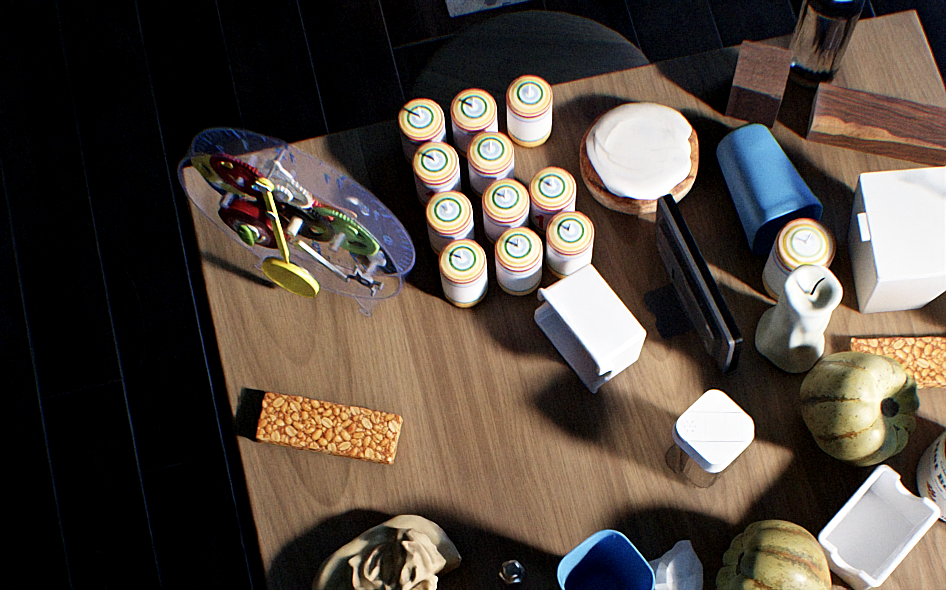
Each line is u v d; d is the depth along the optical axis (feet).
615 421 3.688
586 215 3.825
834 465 3.655
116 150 6.642
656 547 3.609
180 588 6.146
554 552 3.609
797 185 3.626
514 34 5.068
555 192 3.630
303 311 3.769
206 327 6.426
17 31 6.803
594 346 3.527
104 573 6.165
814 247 3.531
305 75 6.722
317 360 3.736
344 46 6.757
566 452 3.670
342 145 3.882
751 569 3.303
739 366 3.720
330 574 3.494
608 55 5.045
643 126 3.766
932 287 3.543
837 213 3.820
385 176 3.858
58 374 6.382
